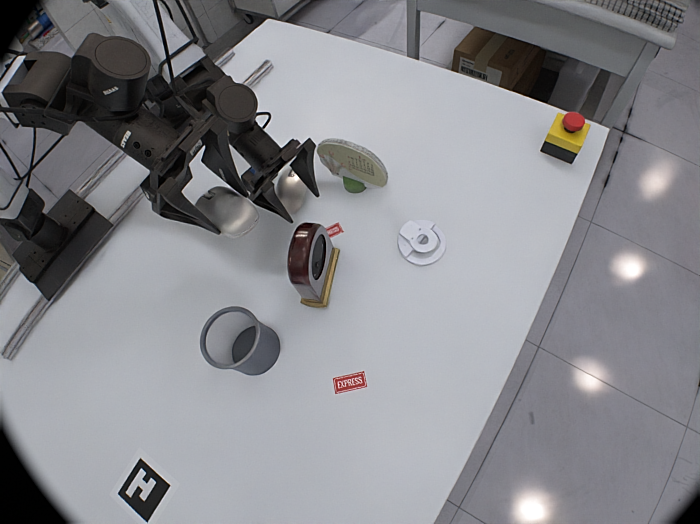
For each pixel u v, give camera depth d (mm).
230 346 584
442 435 499
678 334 1210
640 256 1361
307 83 859
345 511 465
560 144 664
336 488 479
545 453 1094
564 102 1368
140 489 491
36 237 619
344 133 774
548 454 1091
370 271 623
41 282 643
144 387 563
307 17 2296
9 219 541
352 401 531
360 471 487
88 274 672
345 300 603
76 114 367
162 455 513
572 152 663
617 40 822
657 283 1305
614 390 1155
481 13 979
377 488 475
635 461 1045
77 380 576
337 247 650
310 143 567
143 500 483
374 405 526
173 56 484
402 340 565
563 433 1115
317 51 915
